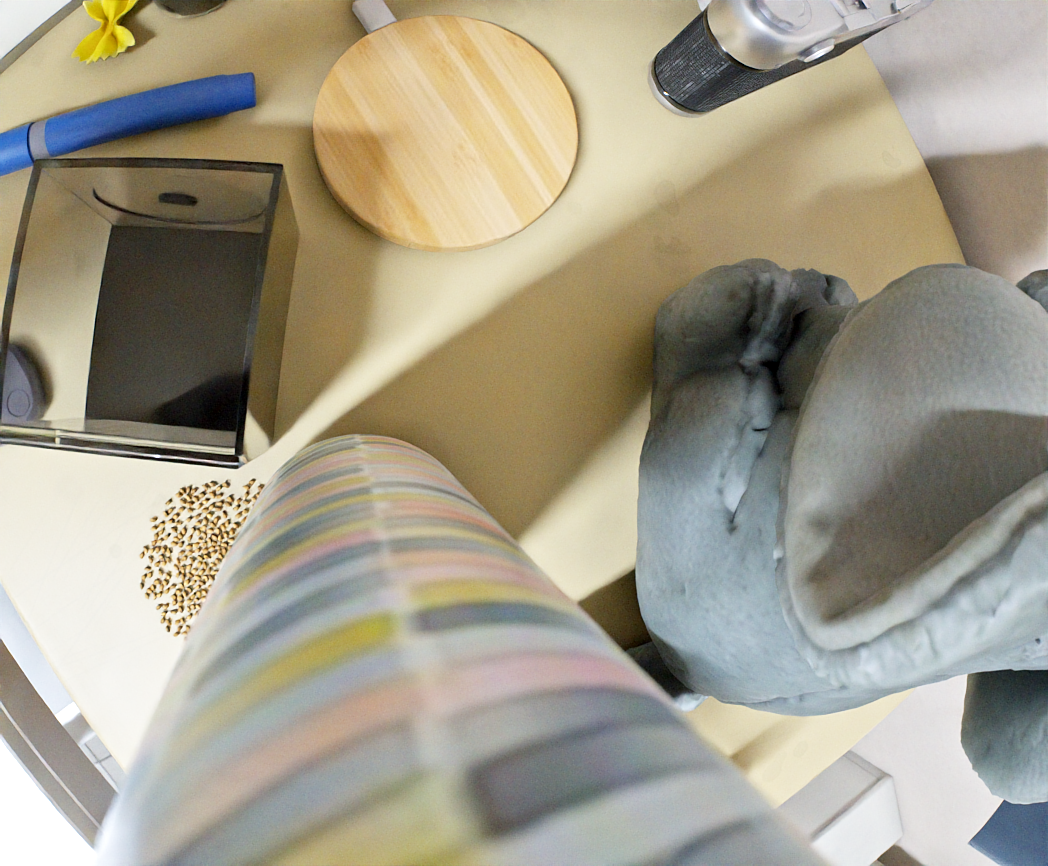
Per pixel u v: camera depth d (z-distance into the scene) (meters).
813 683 0.178
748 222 0.274
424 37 0.227
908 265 0.297
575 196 0.256
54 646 0.224
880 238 0.292
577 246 0.258
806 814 0.752
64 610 0.224
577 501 0.266
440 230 0.235
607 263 0.261
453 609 0.059
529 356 0.257
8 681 0.242
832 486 0.147
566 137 0.242
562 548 0.266
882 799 0.717
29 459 0.217
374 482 0.127
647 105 0.260
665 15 0.259
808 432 0.158
